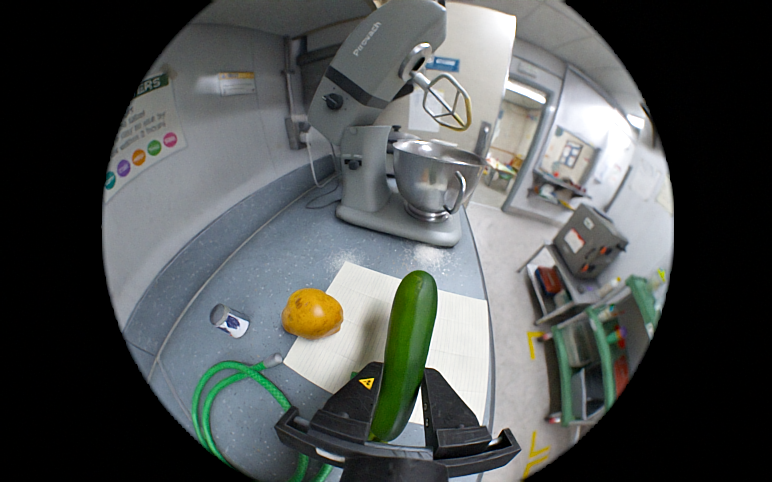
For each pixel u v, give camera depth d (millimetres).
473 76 574
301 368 139
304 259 287
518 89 2027
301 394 112
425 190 262
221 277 218
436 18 98
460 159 352
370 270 278
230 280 218
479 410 98
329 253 305
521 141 3948
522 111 3385
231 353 122
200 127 138
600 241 453
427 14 95
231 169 244
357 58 166
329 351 164
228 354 119
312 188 545
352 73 186
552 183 1637
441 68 595
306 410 97
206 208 202
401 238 352
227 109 177
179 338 89
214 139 179
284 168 412
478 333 185
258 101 241
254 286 222
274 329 173
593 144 925
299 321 140
